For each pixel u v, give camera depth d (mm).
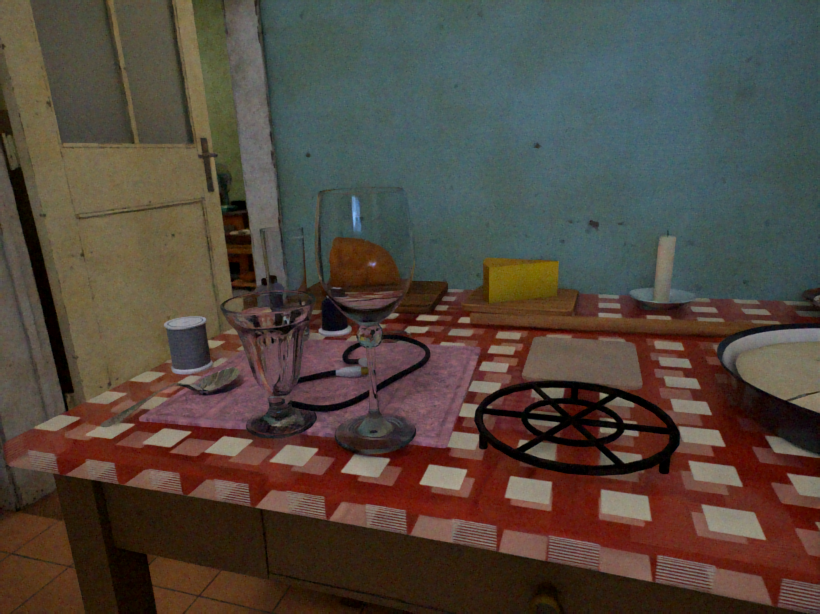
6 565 1532
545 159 1001
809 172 889
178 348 706
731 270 960
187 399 630
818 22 836
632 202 977
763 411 515
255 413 588
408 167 1082
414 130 1058
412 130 1060
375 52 1040
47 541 1618
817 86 856
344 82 1074
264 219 1198
